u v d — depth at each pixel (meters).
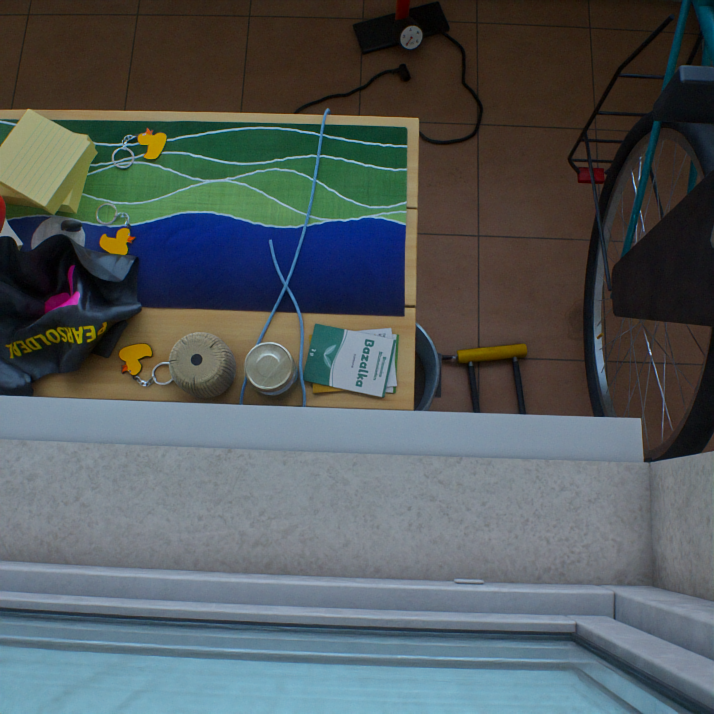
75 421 0.798
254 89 1.829
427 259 1.732
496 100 1.821
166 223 0.951
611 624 0.618
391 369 0.909
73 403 0.804
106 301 0.910
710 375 1.000
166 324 0.925
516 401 1.659
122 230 0.947
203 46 1.856
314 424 0.798
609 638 0.551
